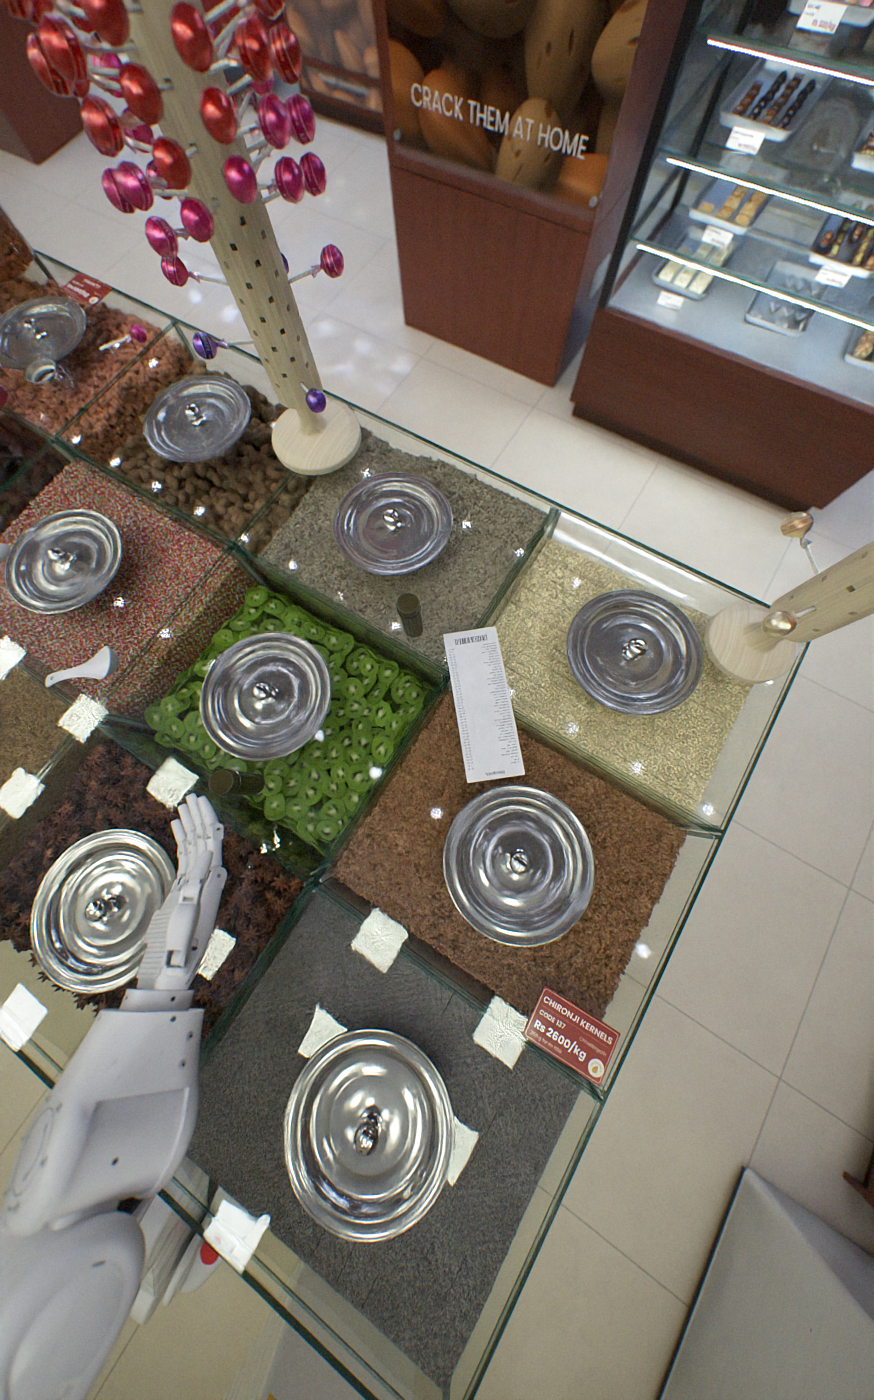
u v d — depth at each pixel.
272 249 0.438
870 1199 1.023
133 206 0.352
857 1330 0.775
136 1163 0.293
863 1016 1.198
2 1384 0.225
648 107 1.215
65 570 0.642
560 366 1.764
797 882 1.294
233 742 0.553
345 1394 0.889
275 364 0.533
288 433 0.660
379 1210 0.425
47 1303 0.243
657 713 0.541
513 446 1.767
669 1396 0.973
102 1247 0.264
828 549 1.586
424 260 1.678
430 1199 0.422
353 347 1.950
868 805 1.344
